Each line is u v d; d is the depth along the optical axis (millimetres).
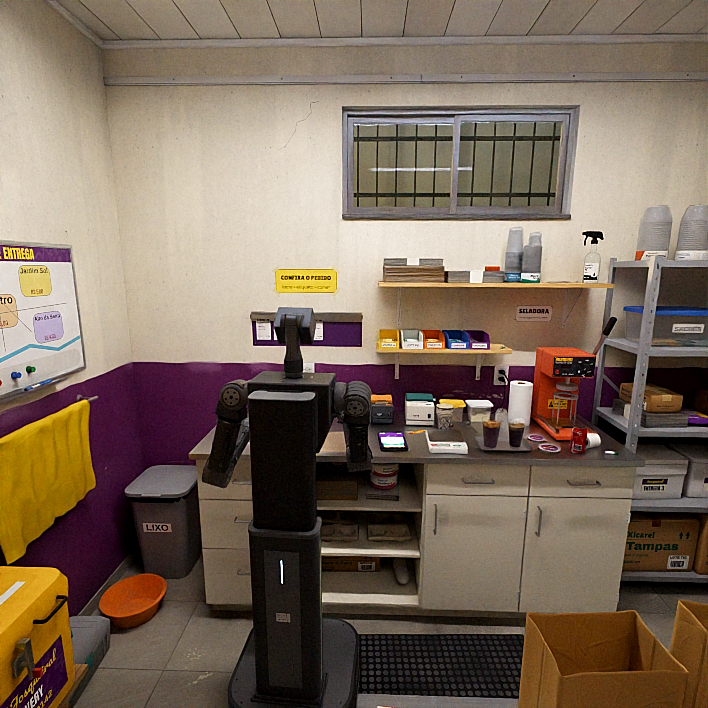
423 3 1903
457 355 2510
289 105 2277
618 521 2005
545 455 1973
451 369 2527
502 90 2233
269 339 2519
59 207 1961
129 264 2464
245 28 2108
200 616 2201
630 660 800
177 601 2298
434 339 2441
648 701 680
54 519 1836
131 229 2426
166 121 2311
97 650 1899
